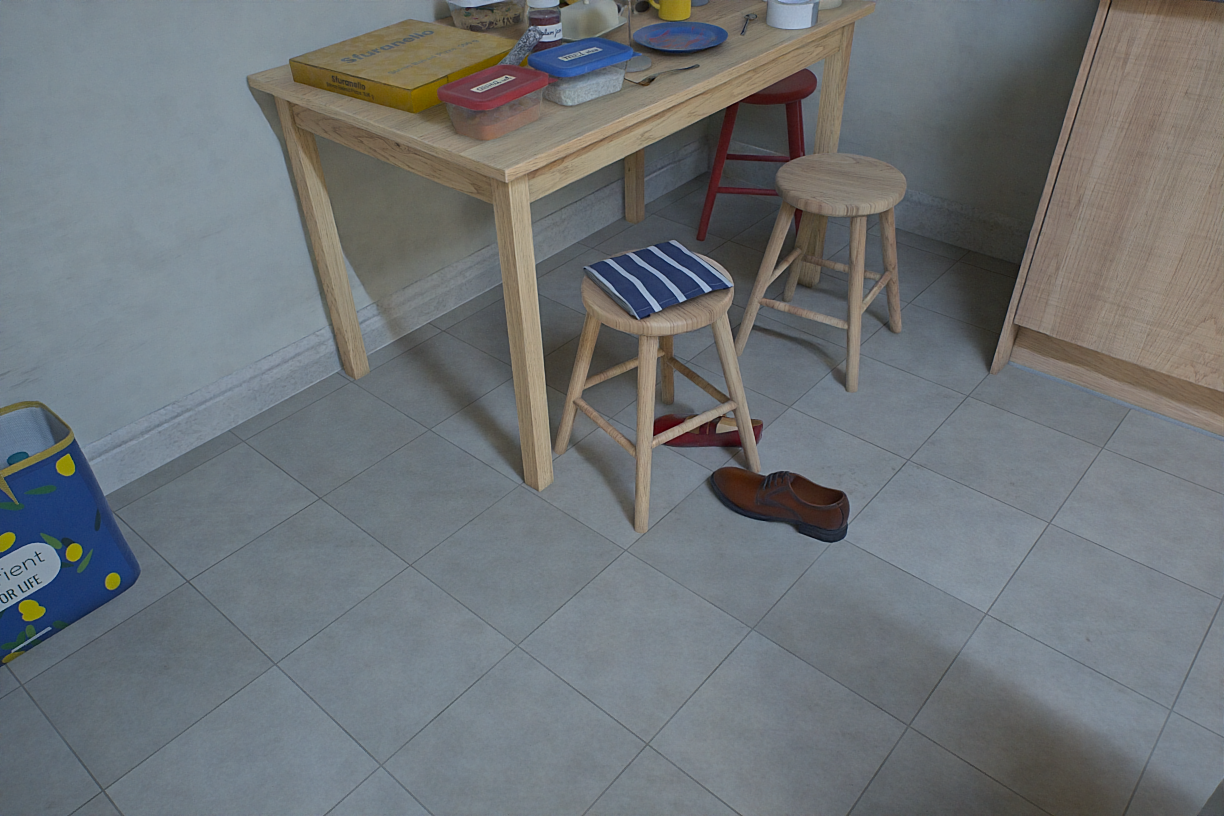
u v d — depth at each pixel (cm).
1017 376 222.2
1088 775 141.4
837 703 151.9
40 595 162.3
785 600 169.3
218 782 144.1
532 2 184.6
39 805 142.4
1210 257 179.8
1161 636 161.3
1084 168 186.8
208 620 169.5
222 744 149.3
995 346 232.5
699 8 215.7
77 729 152.5
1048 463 197.2
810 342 236.3
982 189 262.8
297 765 145.9
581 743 147.3
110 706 155.8
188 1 172.5
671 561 177.6
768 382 223.0
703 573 175.0
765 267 217.8
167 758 147.7
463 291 254.6
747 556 178.1
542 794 140.7
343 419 216.0
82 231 174.2
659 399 218.8
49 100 161.8
